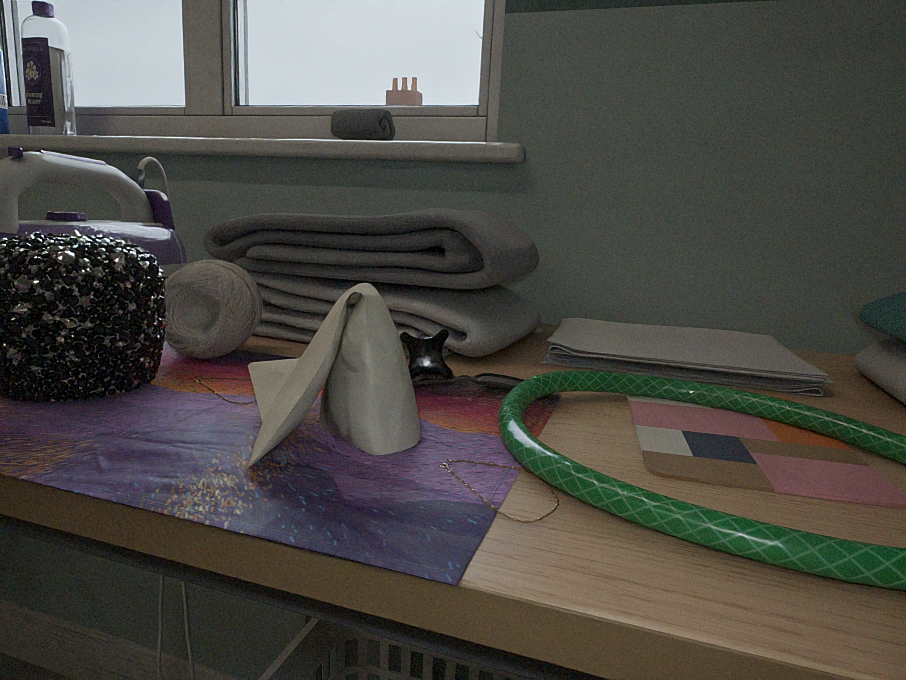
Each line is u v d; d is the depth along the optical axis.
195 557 0.270
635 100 0.747
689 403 0.469
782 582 0.241
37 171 0.639
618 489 0.282
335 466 0.325
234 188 0.948
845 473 0.348
